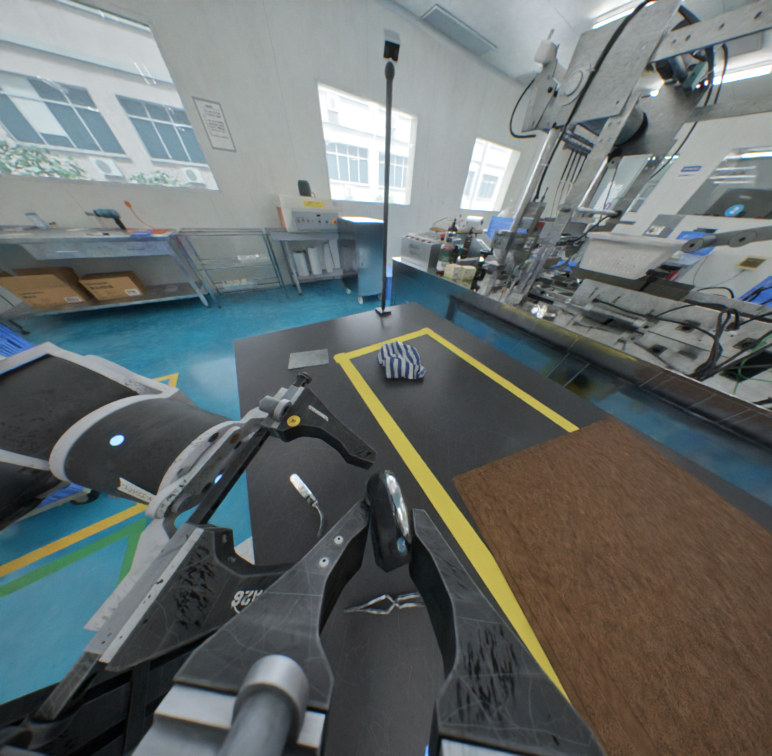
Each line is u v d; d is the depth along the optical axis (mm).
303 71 2059
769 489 429
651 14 405
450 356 664
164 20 1566
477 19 2190
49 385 97
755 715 203
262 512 310
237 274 2791
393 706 197
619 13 1970
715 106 623
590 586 267
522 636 234
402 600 250
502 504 335
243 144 2137
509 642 61
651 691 210
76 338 1794
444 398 517
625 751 185
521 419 480
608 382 591
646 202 4601
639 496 358
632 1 1880
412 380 562
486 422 467
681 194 4216
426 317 883
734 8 1881
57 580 714
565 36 2313
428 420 461
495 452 410
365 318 840
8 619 646
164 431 99
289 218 2261
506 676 54
